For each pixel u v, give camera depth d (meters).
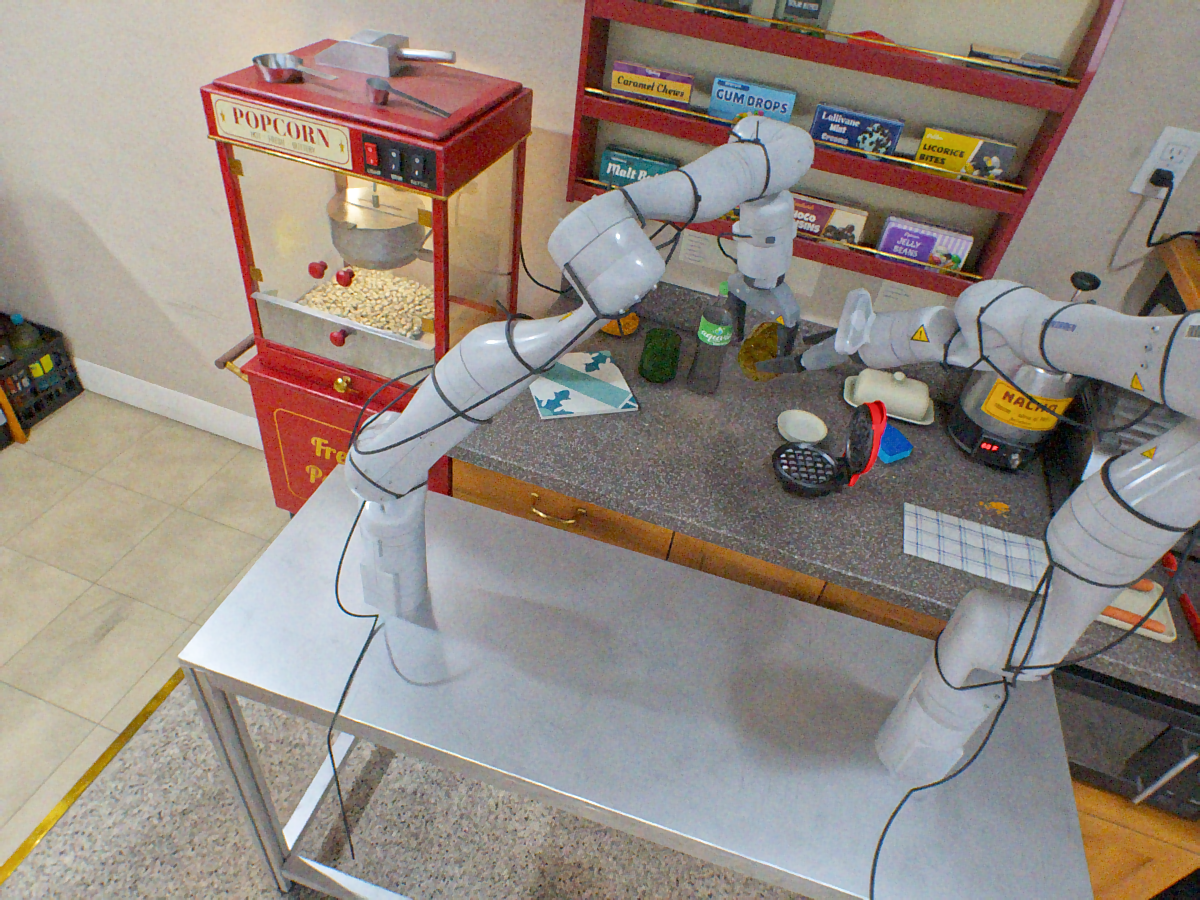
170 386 2.662
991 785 1.085
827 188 1.535
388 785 1.867
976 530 1.413
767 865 0.974
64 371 2.786
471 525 1.345
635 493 1.394
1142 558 0.725
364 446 0.974
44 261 2.491
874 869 0.977
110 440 2.634
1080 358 0.736
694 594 1.284
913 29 1.331
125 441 2.638
